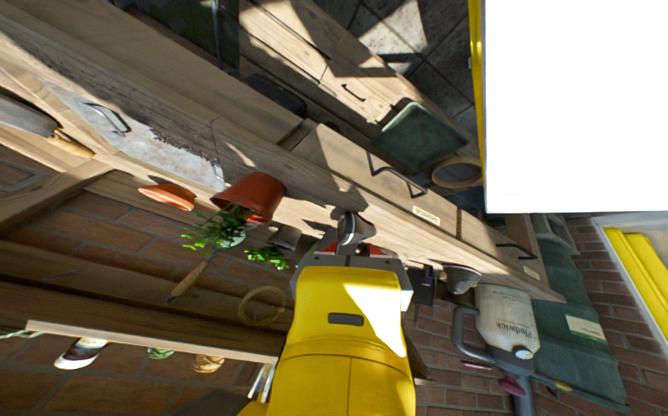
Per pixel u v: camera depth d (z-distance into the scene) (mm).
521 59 88
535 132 115
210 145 249
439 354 813
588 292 959
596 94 91
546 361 682
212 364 386
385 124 751
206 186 474
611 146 111
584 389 616
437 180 932
